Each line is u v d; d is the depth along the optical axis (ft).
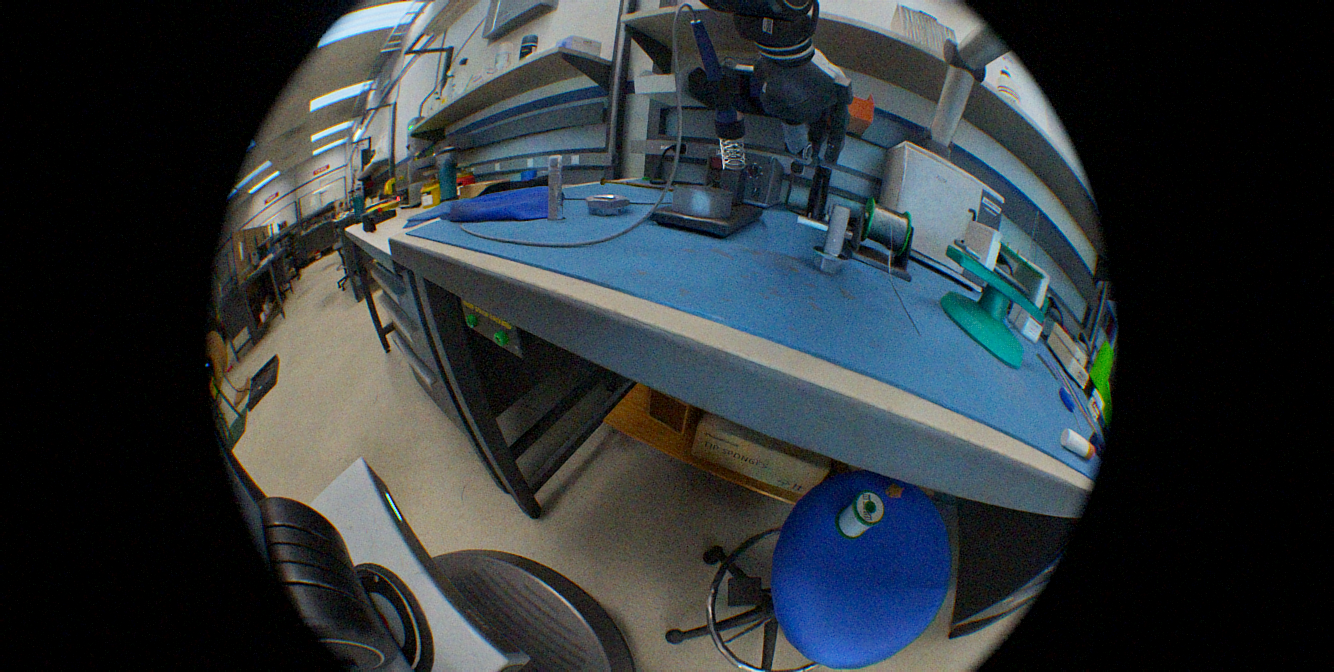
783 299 0.538
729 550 2.576
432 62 3.075
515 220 0.967
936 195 0.953
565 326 0.538
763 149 2.028
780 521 2.844
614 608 1.983
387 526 0.631
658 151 2.344
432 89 3.490
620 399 3.721
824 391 0.357
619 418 3.385
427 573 0.571
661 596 2.133
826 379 0.367
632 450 3.631
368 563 0.451
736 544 2.634
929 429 0.291
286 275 5.742
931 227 1.054
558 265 0.593
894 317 0.541
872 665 0.990
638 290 0.514
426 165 2.783
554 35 2.184
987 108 0.529
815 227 1.303
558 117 2.617
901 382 0.352
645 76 1.532
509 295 0.587
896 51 0.720
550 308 0.536
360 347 4.503
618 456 3.536
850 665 0.449
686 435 3.253
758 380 0.396
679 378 0.463
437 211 1.834
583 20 1.960
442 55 2.885
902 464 0.330
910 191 1.038
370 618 0.176
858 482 1.223
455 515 2.452
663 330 0.445
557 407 3.401
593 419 3.314
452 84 2.624
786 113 0.774
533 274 0.575
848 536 0.974
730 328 0.452
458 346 1.436
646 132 2.566
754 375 0.395
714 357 0.414
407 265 0.918
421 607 0.433
